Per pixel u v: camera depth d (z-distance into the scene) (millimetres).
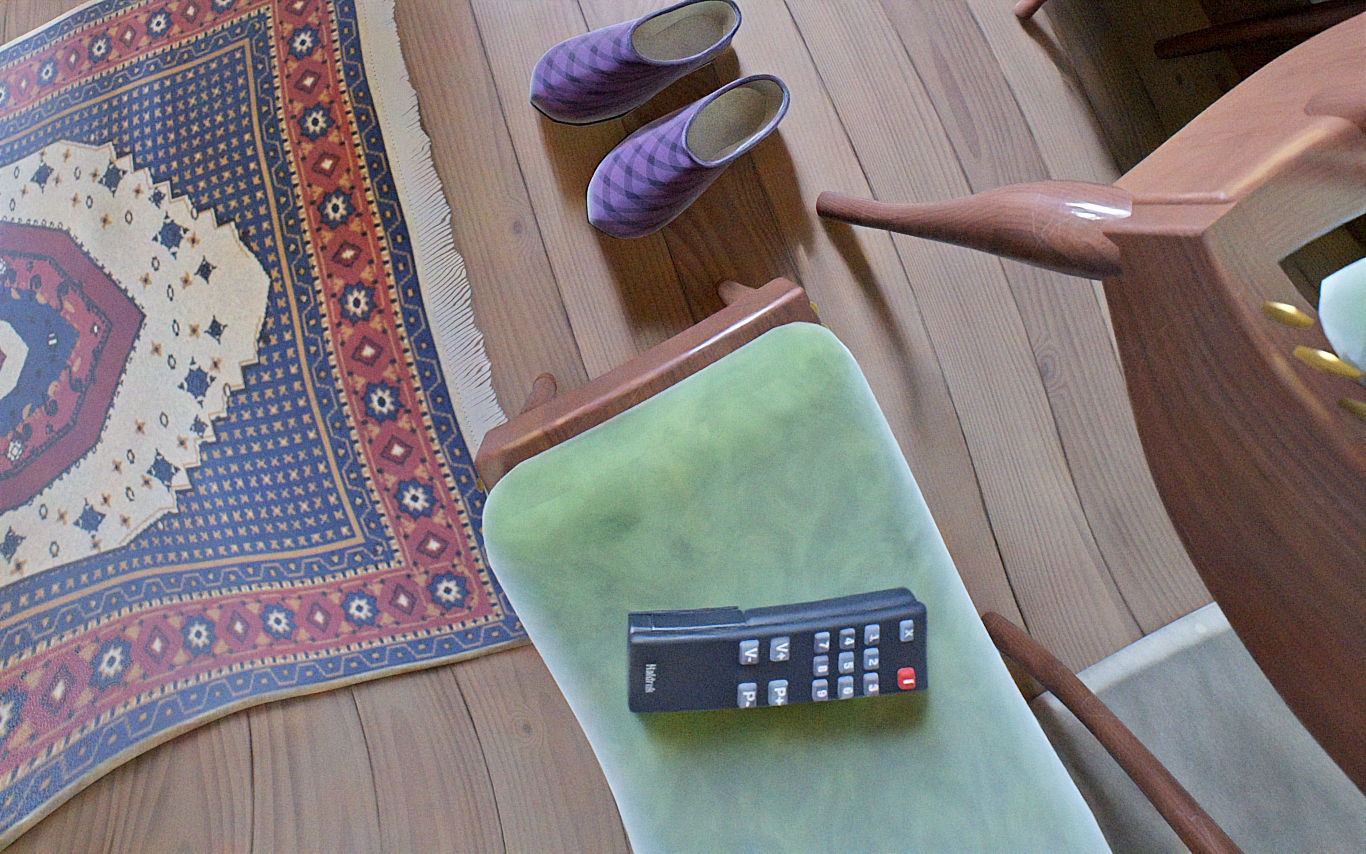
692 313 462
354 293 458
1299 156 144
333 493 406
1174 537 375
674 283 466
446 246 471
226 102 512
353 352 443
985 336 443
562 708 351
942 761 174
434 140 506
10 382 420
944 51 528
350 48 527
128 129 503
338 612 371
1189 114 503
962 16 540
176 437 414
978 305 452
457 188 492
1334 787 328
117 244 468
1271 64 219
